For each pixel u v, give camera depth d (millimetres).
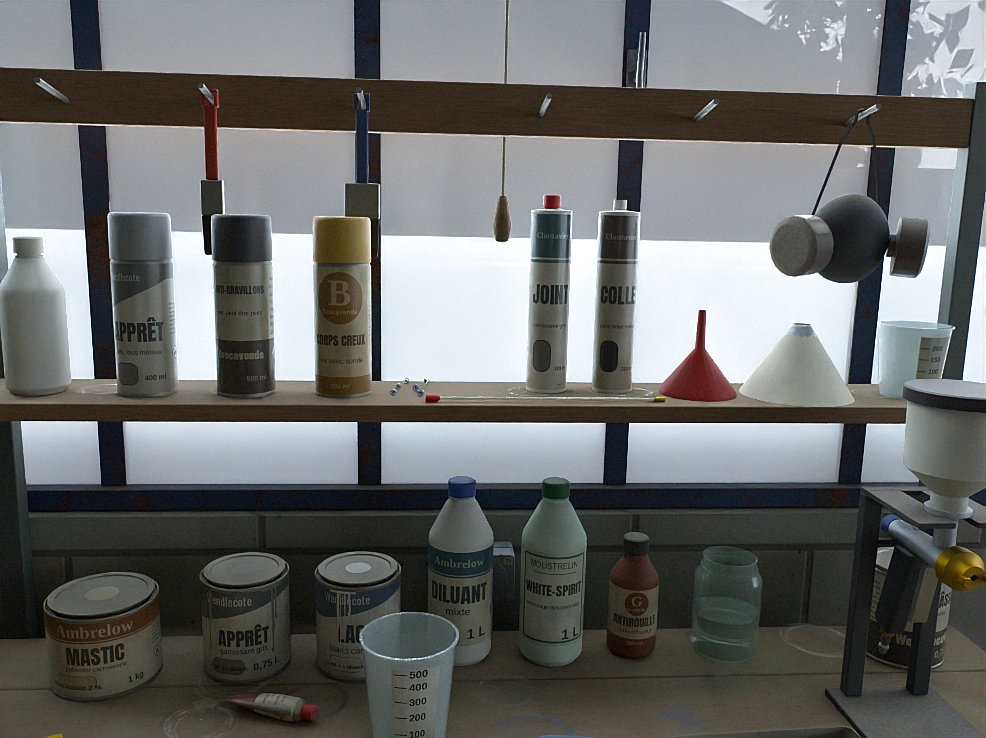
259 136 1066
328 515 1118
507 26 1014
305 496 1131
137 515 1104
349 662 992
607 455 1167
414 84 996
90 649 935
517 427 1159
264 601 980
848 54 1099
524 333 1136
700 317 994
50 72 966
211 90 948
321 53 1053
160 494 1116
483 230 1107
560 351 993
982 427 803
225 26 1040
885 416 962
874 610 1066
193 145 1062
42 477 1125
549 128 1016
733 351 1161
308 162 1076
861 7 1089
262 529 1114
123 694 958
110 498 1112
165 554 1111
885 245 1019
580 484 1173
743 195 1123
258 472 1145
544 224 964
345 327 934
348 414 918
